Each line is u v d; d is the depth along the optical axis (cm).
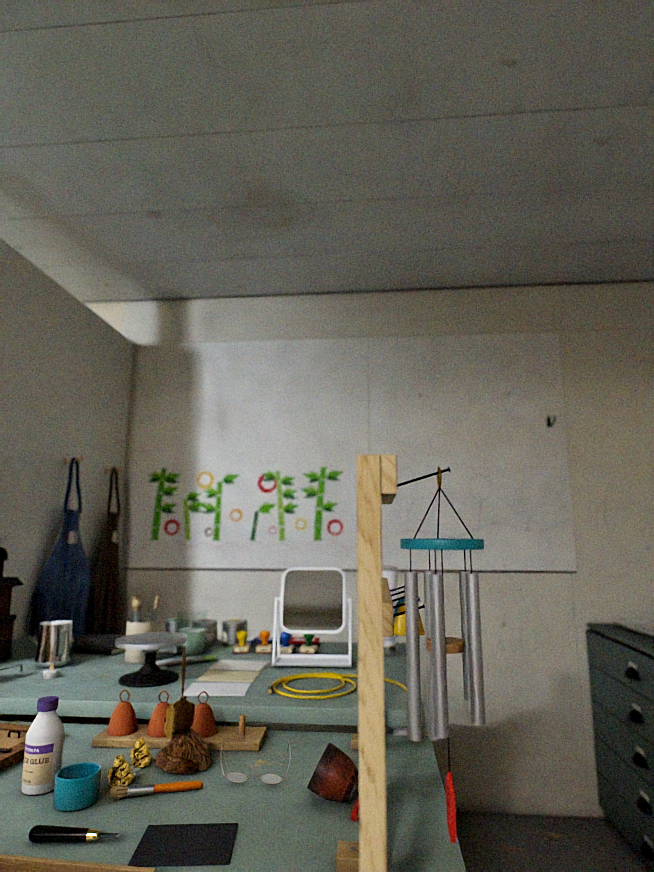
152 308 306.7
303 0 134.5
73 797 84.0
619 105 167.2
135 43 146.3
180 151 187.8
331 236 241.3
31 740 90.4
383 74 156.1
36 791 88.9
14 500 201.1
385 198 213.8
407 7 136.2
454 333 288.2
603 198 213.7
